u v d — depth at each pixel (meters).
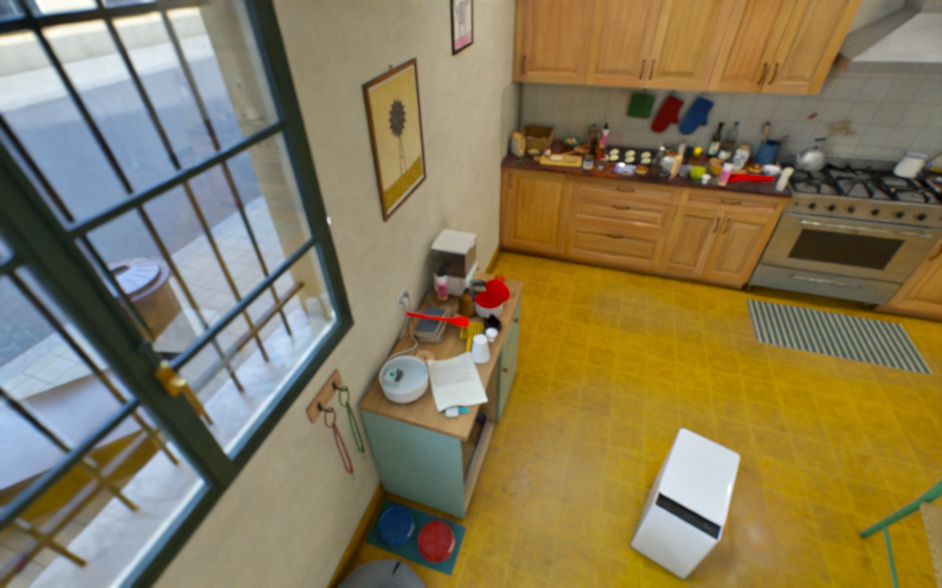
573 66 3.189
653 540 1.941
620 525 2.163
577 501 2.264
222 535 1.215
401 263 2.042
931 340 3.048
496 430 2.616
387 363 1.912
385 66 1.579
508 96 3.360
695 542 1.771
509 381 2.730
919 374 2.823
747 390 2.771
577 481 2.349
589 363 3.000
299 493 1.558
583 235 3.689
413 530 2.169
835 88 3.020
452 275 2.303
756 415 2.626
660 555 1.971
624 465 2.409
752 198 3.056
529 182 3.561
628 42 2.980
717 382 2.830
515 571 2.021
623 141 3.697
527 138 3.622
